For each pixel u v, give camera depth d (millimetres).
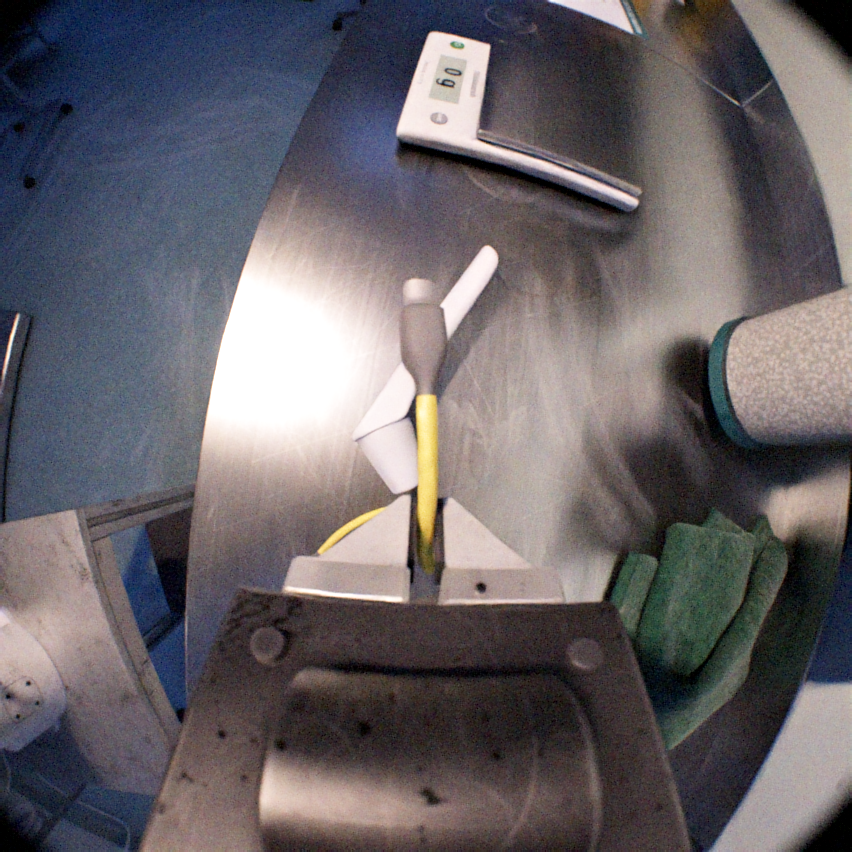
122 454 1042
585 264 277
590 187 260
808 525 265
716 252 300
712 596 246
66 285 1023
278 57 1152
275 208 249
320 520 246
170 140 1088
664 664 220
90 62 1024
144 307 1067
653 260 287
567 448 268
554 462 266
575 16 303
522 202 273
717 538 258
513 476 262
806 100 230
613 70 301
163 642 1028
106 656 292
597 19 308
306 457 246
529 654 54
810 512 266
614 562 270
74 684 282
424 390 95
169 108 1088
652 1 336
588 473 269
